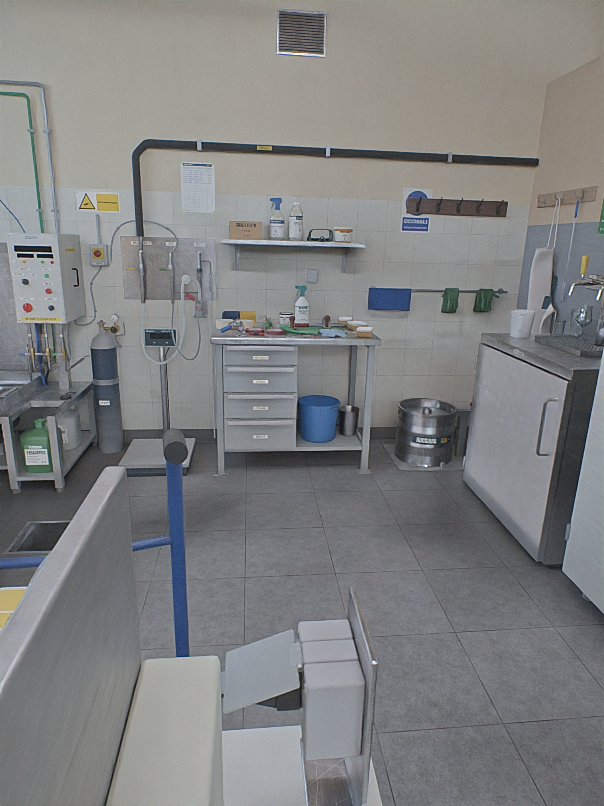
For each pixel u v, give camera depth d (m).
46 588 0.232
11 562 0.810
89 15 3.036
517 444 2.570
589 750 1.553
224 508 2.893
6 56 3.049
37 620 0.213
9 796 0.183
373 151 3.363
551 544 2.382
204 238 3.436
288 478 3.284
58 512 2.799
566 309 3.206
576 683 1.792
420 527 2.757
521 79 3.382
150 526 2.690
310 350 3.736
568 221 3.183
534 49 3.340
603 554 1.984
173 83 3.178
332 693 0.436
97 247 3.332
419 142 3.423
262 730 0.573
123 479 0.350
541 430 2.272
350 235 3.385
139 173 3.259
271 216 3.453
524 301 3.696
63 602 0.237
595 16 3.325
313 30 3.168
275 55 3.195
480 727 1.617
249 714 1.637
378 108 3.339
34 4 2.993
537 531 2.393
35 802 0.205
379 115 3.352
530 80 3.389
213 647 1.903
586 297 3.016
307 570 2.367
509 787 1.439
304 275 3.584
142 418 3.744
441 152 3.455
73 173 3.257
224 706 0.442
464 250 3.653
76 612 0.254
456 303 3.627
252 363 3.091
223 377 3.099
